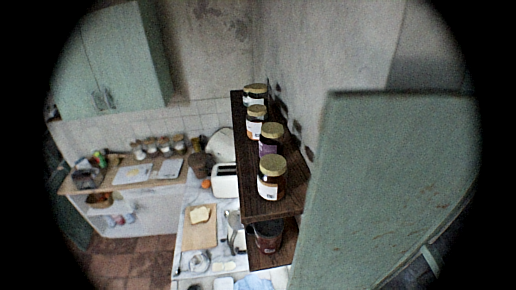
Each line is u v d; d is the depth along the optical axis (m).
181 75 1.442
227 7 1.228
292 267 0.342
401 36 0.194
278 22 0.665
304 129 0.538
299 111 0.563
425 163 0.194
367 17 0.236
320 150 0.173
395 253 0.351
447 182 0.223
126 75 1.096
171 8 1.171
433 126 0.164
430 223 0.291
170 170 1.532
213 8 1.217
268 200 0.448
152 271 1.689
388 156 0.180
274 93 0.867
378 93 0.145
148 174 1.505
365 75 0.262
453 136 0.174
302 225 0.254
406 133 0.165
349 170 0.186
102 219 1.861
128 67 1.073
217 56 1.407
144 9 0.974
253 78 1.548
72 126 1.482
